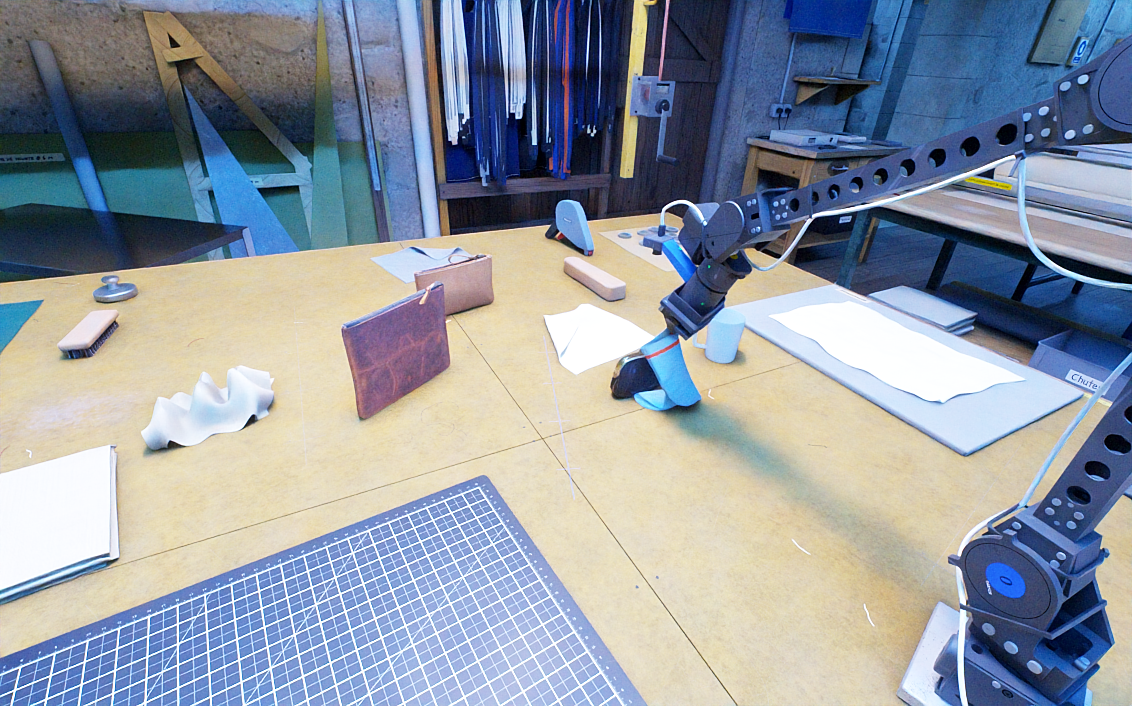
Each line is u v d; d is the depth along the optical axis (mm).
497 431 873
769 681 542
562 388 993
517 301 1323
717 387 1022
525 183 3117
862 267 4142
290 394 936
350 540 666
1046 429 952
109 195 2300
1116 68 342
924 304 2690
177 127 2278
